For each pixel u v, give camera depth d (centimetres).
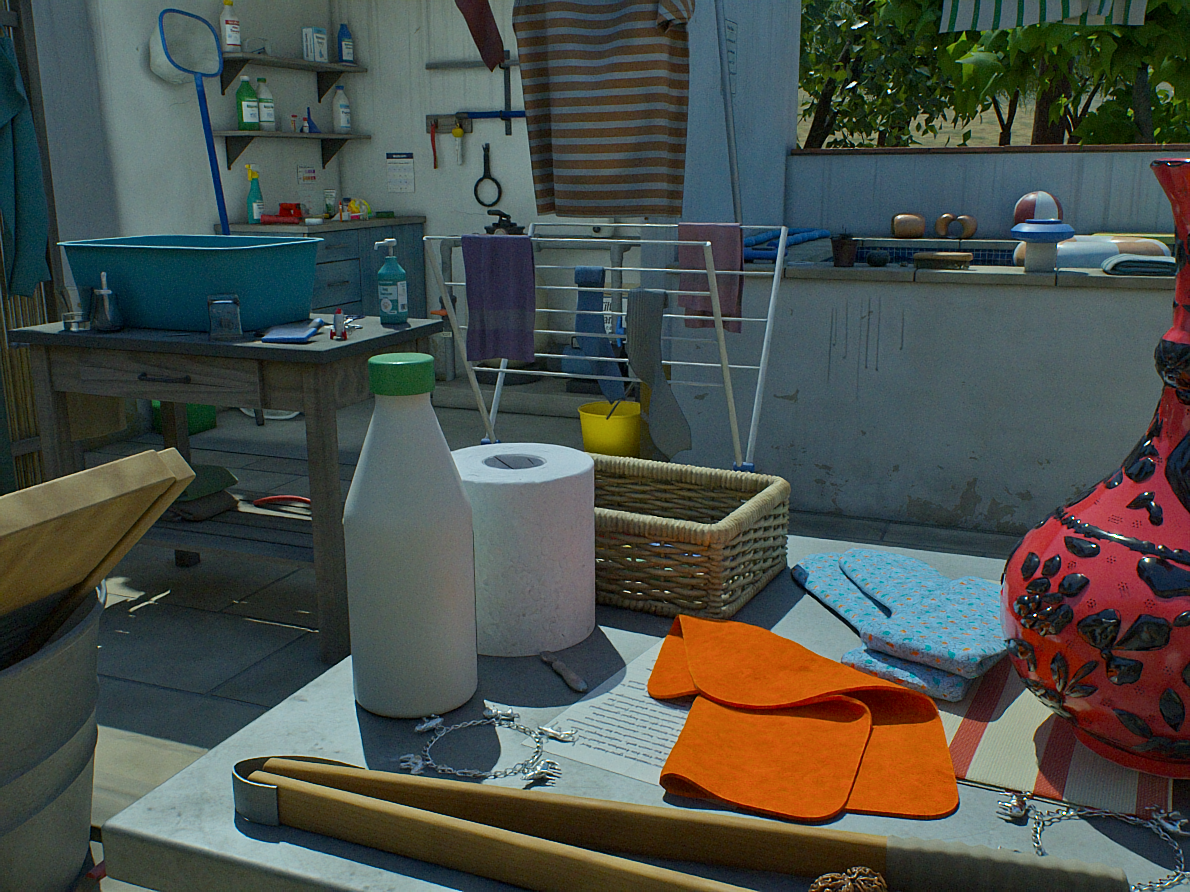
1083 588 55.3
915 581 80.1
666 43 250.2
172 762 223.9
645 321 222.8
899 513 370.5
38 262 328.5
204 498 299.9
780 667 67.7
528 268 222.9
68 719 102.7
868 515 374.5
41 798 100.4
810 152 518.3
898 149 504.0
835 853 49.2
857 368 365.3
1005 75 648.7
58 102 442.4
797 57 528.6
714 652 71.1
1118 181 476.3
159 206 495.1
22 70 328.9
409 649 63.5
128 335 268.0
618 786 57.7
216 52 505.1
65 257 451.3
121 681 259.2
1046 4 220.2
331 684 69.2
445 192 593.3
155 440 485.5
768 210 502.6
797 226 529.5
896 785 57.2
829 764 58.9
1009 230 496.0
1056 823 54.4
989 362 349.9
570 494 72.0
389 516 61.9
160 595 310.7
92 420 309.7
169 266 268.7
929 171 502.9
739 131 449.6
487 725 64.0
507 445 79.6
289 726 64.1
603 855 48.0
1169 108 761.7
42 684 97.6
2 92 314.8
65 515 87.4
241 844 53.0
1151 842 52.8
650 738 62.4
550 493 71.1
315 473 256.7
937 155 500.2
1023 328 344.1
